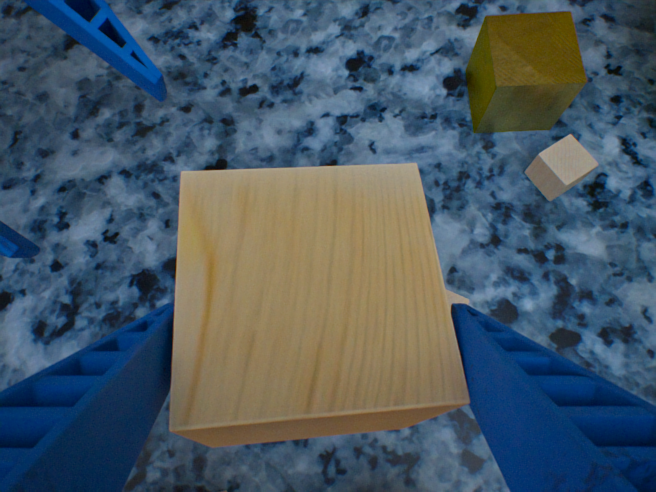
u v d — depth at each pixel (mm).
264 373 119
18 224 313
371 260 135
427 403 118
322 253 135
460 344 128
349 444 260
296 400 116
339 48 342
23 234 311
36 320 292
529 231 292
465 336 124
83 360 100
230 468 260
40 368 283
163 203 312
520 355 102
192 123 330
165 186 316
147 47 352
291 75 337
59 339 288
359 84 332
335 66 338
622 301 276
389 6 351
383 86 330
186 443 265
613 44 330
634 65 324
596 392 90
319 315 127
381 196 145
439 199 302
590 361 266
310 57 341
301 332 124
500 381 100
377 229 140
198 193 141
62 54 355
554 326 273
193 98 336
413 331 127
